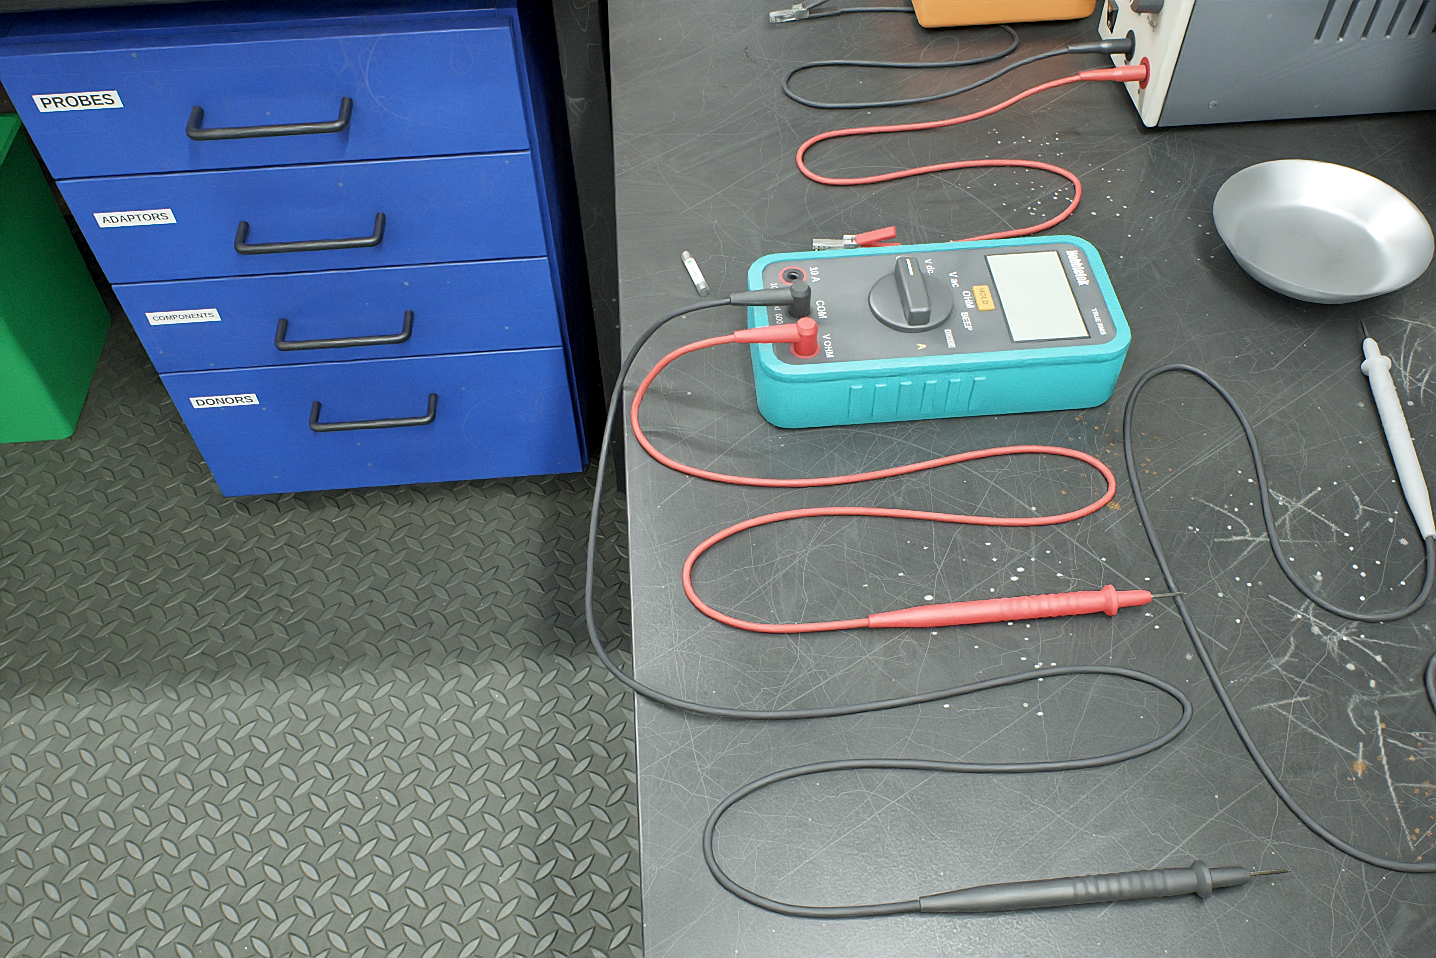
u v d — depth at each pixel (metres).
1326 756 0.498
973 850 0.476
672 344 0.653
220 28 1.022
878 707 0.513
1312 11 0.698
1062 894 0.455
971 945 0.453
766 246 0.701
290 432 1.381
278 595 1.453
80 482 1.569
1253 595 0.547
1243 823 0.480
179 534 1.513
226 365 1.294
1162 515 0.576
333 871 1.241
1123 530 0.571
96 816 1.283
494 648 1.402
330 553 1.491
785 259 0.633
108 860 1.253
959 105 0.784
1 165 1.451
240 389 1.323
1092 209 0.716
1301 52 0.718
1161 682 0.516
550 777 1.301
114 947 1.197
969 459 0.598
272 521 1.523
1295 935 0.453
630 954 1.183
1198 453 0.599
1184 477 0.590
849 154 0.754
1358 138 0.754
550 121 1.285
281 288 1.218
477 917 1.209
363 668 1.389
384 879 1.235
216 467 1.418
